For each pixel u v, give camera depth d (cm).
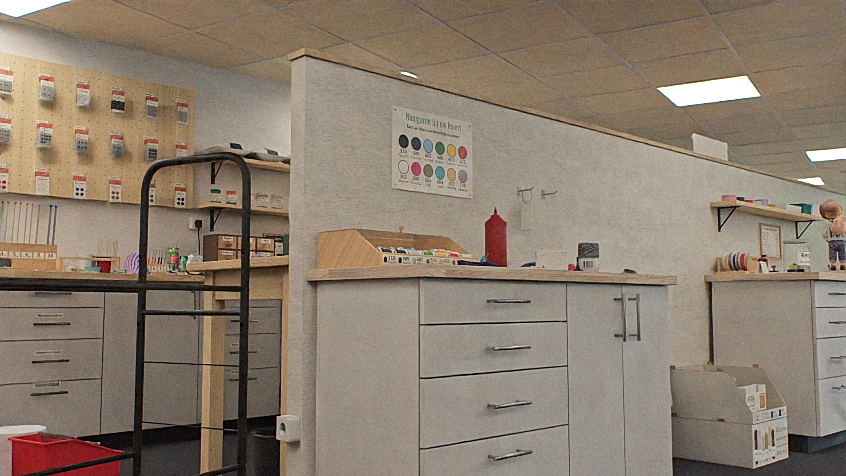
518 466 241.6
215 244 487.9
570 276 260.7
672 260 416.0
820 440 409.2
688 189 432.5
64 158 441.5
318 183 261.5
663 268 409.3
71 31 445.3
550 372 255.2
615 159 384.6
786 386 405.2
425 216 294.2
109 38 457.0
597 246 303.6
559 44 467.8
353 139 272.8
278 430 252.5
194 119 497.5
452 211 304.3
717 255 450.9
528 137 339.2
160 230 480.8
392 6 408.1
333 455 243.1
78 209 448.1
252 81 531.9
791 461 377.6
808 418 396.6
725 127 687.1
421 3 404.0
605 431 274.1
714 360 433.6
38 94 431.9
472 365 230.4
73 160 444.8
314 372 255.7
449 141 304.9
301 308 254.5
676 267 418.4
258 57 490.3
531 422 247.1
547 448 251.8
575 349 265.2
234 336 455.7
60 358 389.3
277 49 476.8
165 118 484.2
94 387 399.7
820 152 795.4
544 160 345.9
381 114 282.4
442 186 300.7
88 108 452.3
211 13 417.8
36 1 398.8
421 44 467.7
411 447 218.6
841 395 414.2
